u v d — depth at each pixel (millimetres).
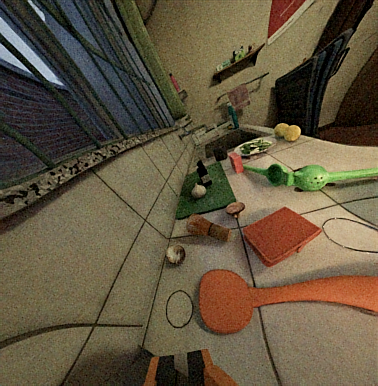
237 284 143
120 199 211
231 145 982
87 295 114
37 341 75
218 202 302
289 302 104
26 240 83
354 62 973
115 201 200
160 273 232
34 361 73
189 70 1252
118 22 436
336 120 1250
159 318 159
